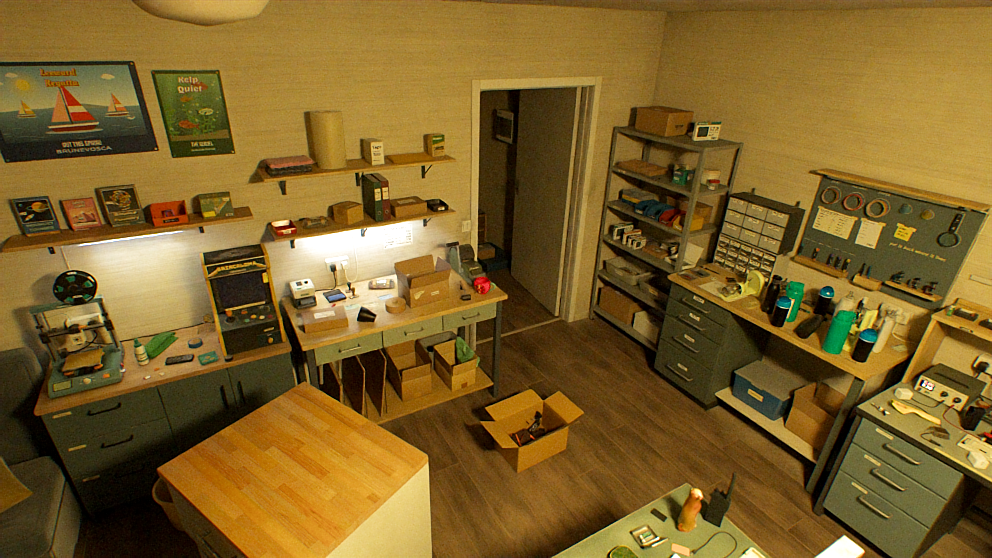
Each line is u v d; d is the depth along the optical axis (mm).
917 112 2632
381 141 2938
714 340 3346
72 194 2479
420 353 3579
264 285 2823
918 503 2381
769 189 3398
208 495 1778
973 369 2650
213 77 2566
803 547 2684
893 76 2689
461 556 2587
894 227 2807
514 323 4627
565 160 4147
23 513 2268
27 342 2638
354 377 3276
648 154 4214
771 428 3227
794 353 3482
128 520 2729
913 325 2840
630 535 1867
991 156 2424
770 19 3171
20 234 2441
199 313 3006
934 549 2697
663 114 3601
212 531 1781
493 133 5584
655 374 3994
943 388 2529
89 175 2482
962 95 2469
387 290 3316
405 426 3410
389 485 1834
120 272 2716
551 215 4500
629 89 3924
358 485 1831
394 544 1949
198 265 2894
